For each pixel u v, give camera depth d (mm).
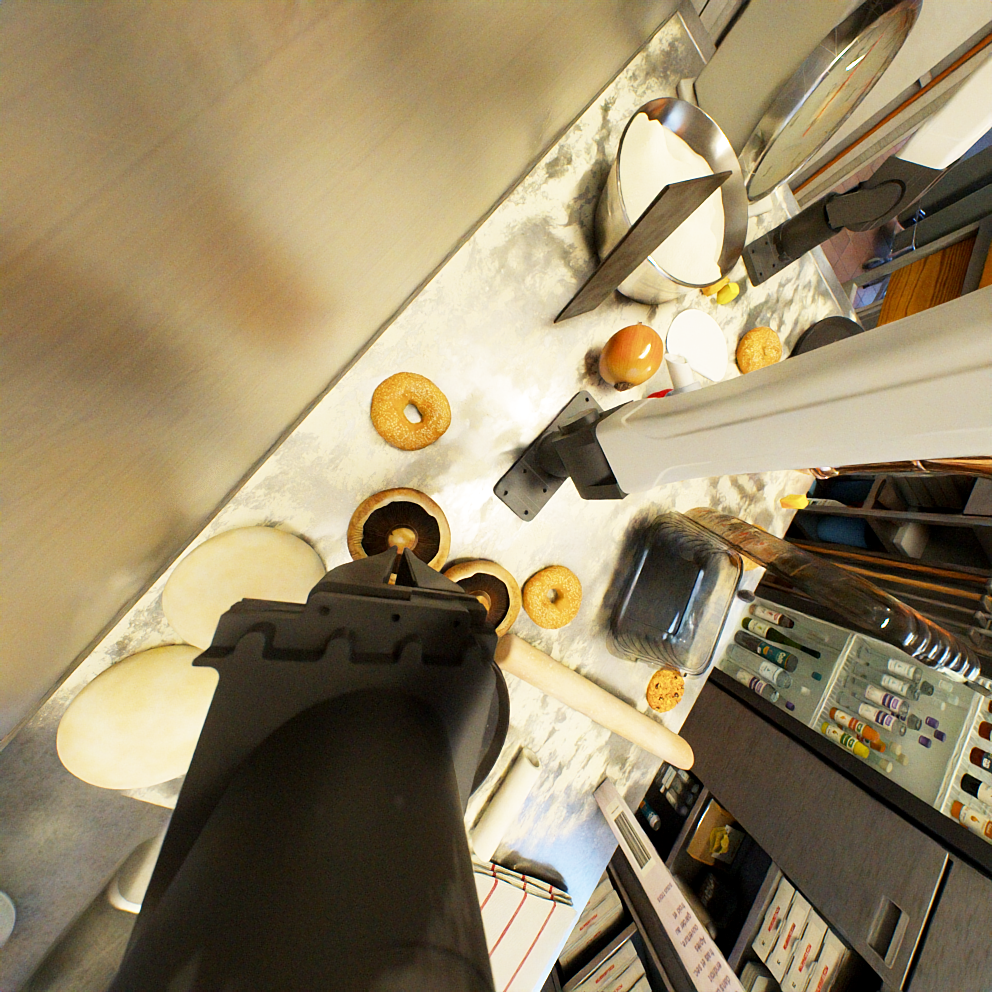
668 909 294
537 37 198
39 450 116
